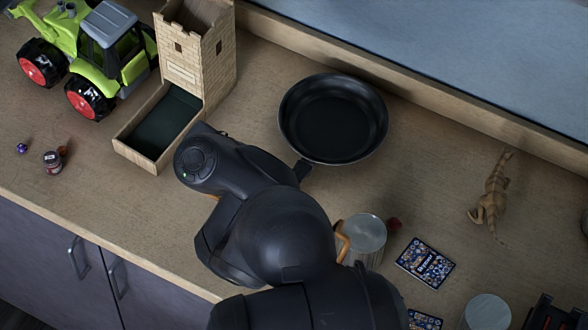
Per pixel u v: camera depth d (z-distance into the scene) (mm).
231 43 1842
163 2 2070
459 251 1790
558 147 1843
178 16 1814
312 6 1911
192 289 1759
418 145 1904
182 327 2036
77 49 1847
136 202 1827
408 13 1795
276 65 1993
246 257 1158
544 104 1807
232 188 1418
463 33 1766
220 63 1845
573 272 1773
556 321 1653
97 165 1865
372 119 1921
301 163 1833
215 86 1879
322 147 1892
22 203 1841
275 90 1962
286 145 1897
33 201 1823
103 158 1873
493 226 1729
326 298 1071
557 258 1787
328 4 1883
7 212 2009
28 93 1946
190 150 1420
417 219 1822
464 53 1806
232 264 1270
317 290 1081
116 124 1913
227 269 1280
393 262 1777
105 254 1917
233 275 1273
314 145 1894
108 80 1833
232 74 1922
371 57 1921
